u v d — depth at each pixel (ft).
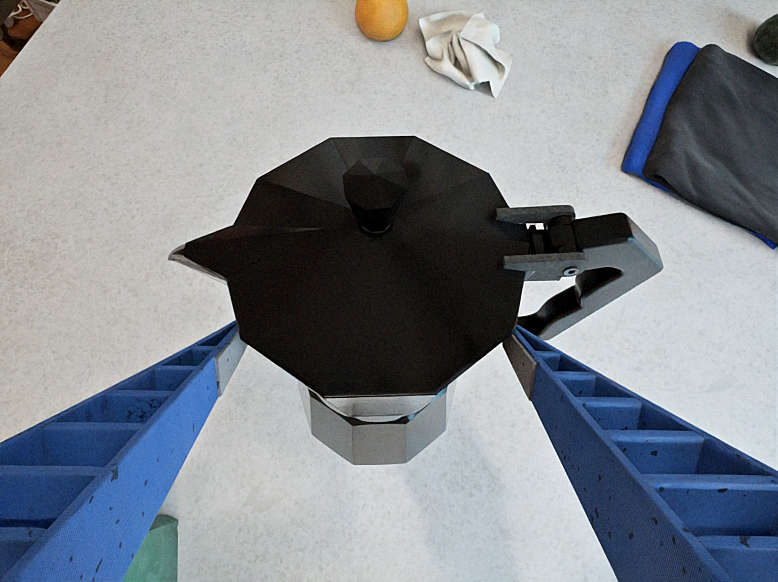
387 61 2.185
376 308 0.502
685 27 2.319
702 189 1.957
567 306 0.711
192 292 1.813
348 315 0.501
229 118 2.058
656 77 2.218
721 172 2.006
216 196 1.941
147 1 2.236
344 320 0.500
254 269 0.540
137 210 1.908
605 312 1.855
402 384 0.492
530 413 1.725
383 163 0.470
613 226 0.543
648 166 1.965
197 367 0.433
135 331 1.759
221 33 2.196
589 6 2.336
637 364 1.796
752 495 0.288
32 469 0.286
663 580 0.256
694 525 0.295
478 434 1.695
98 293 1.797
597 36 2.280
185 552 1.545
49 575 0.231
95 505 0.268
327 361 0.495
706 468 0.335
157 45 2.161
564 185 2.022
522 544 1.592
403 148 0.620
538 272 0.580
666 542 0.254
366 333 0.498
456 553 1.576
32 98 2.048
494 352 1.788
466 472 1.654
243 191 1.953
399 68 2.176
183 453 0.389
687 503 0.290
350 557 1.560
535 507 1.629
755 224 1.904
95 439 0.334
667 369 1.795
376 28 2.090
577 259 0.534
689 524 0.295
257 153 2.010
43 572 0.227
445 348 0.502
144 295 1.802
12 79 2.073
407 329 0.499
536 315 0.788
